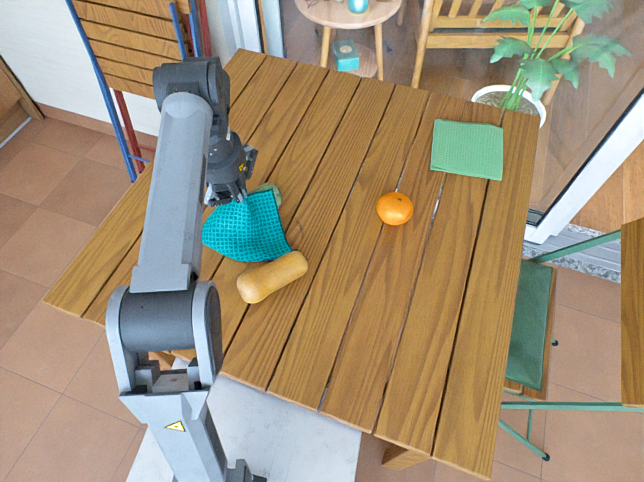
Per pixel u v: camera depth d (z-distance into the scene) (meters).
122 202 0.858
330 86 1.044
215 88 0.465
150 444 0.656
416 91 1.031
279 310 0.731
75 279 0.766
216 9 1.223
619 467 1.252
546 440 1.291
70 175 1.868
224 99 0.512
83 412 1.344
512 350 0.958
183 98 0.444
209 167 0.591
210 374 0.358
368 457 1.270
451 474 1.245
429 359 0.684
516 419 1.323
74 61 1.649
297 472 0.634
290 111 0.997
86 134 2.003
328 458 0.643
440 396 0.654
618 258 1.623
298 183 0.881
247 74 1.071
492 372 0.672
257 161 0.914
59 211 1.764
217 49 1.343
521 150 0.925
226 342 0.702
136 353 0.374
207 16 1.254
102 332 1.484
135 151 1.654
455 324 0.715
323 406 0.647
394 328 0.712
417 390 0.658
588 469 1.250
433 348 0.693
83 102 1.859
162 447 0.384
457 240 0.804
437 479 1.238
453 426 0.631
